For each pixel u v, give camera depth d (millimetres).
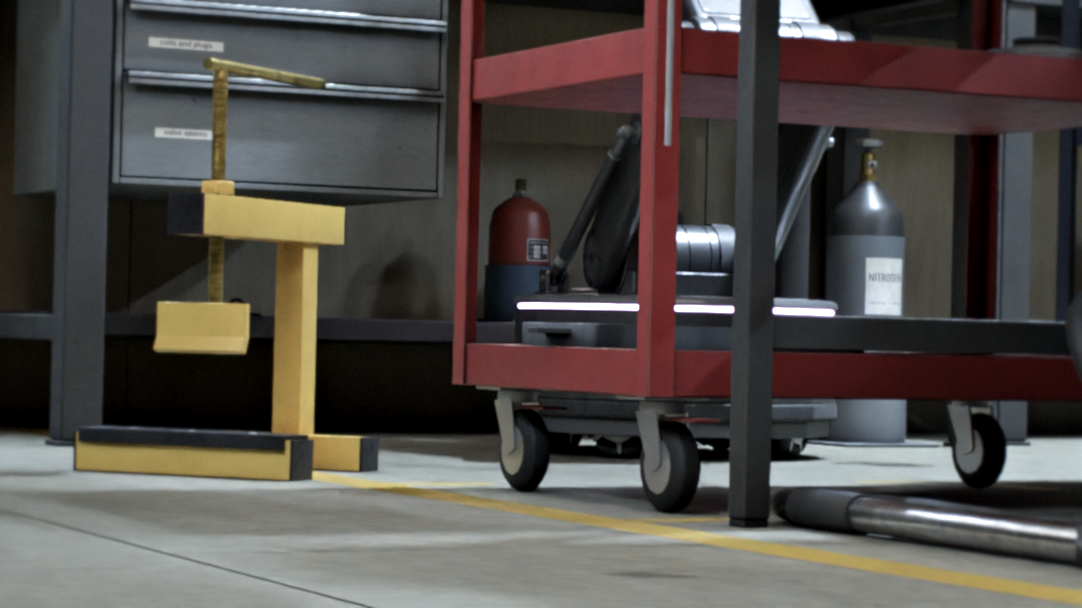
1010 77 3051
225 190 3451
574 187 5327
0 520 2580
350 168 4338
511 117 5266
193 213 3392
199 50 4226
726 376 2888
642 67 2882
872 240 4829
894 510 2570
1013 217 5003
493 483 3393
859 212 4838
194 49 4222
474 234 3300
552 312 4173
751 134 2716
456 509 2889
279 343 3637
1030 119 3347
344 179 4334
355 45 4342
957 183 4886
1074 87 3090
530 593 1986
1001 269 4995
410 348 5172
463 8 3289
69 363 4110
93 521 2596
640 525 2703
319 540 2430
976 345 2840
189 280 4977
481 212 5238
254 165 4266
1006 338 2857
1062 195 3773
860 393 2963
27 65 4612
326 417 5096
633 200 4138
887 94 3050
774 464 4068
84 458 3461
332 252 5101
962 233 4868
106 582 1995
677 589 2044
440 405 5200
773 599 1984
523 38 5277
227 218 3441
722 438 4482
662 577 2142
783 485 3502
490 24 5246
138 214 4933
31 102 4583
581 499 3112
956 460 3554
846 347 2769
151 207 4944
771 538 2581
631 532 2616
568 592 2001
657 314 2846
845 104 3193
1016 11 5006
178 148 4211
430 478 3472
